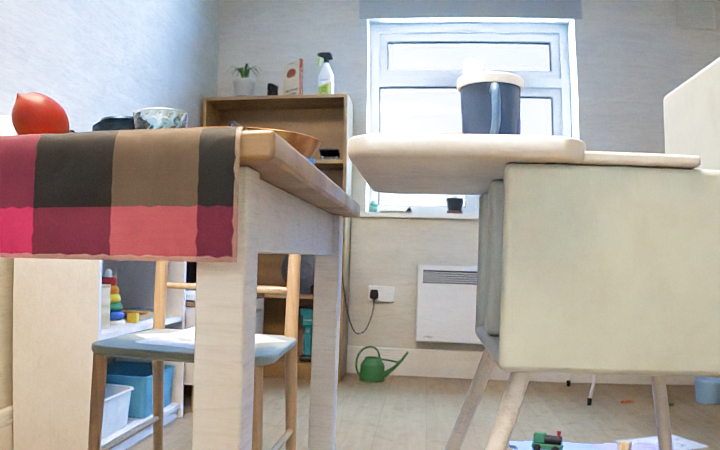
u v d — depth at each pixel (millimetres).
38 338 2052
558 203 663
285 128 3989
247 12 4086
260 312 3635
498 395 3232
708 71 744
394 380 3658
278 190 759
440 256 3778
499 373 3667
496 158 664
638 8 3450
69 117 2429
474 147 656
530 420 2693
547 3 3570
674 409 2784
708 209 618
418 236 3812
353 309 3912
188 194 557
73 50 2429
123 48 2838
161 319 1746
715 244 616
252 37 4077
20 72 2108
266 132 546
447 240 3768
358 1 3901
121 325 2290
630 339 641
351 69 3915
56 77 2325
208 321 587
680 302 626
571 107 3729
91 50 2564
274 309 4005
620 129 3495
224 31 4125
